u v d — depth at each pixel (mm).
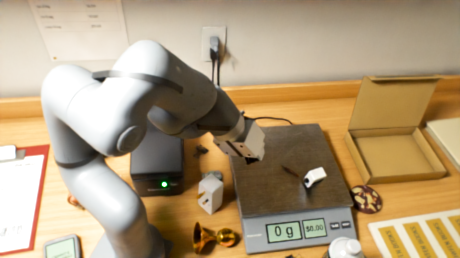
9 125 992
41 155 929
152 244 709
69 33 871
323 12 964
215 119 629
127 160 948
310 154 942
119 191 565
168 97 458
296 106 1159
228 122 644
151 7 861
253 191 846
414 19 1041
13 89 974
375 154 1042
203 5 882
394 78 936
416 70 1220
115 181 581
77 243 763
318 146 965
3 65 910
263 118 1106
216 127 641
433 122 1137
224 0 882
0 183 861
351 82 1161
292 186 867
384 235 853
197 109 535
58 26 852
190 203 877
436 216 904
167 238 810
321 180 852
